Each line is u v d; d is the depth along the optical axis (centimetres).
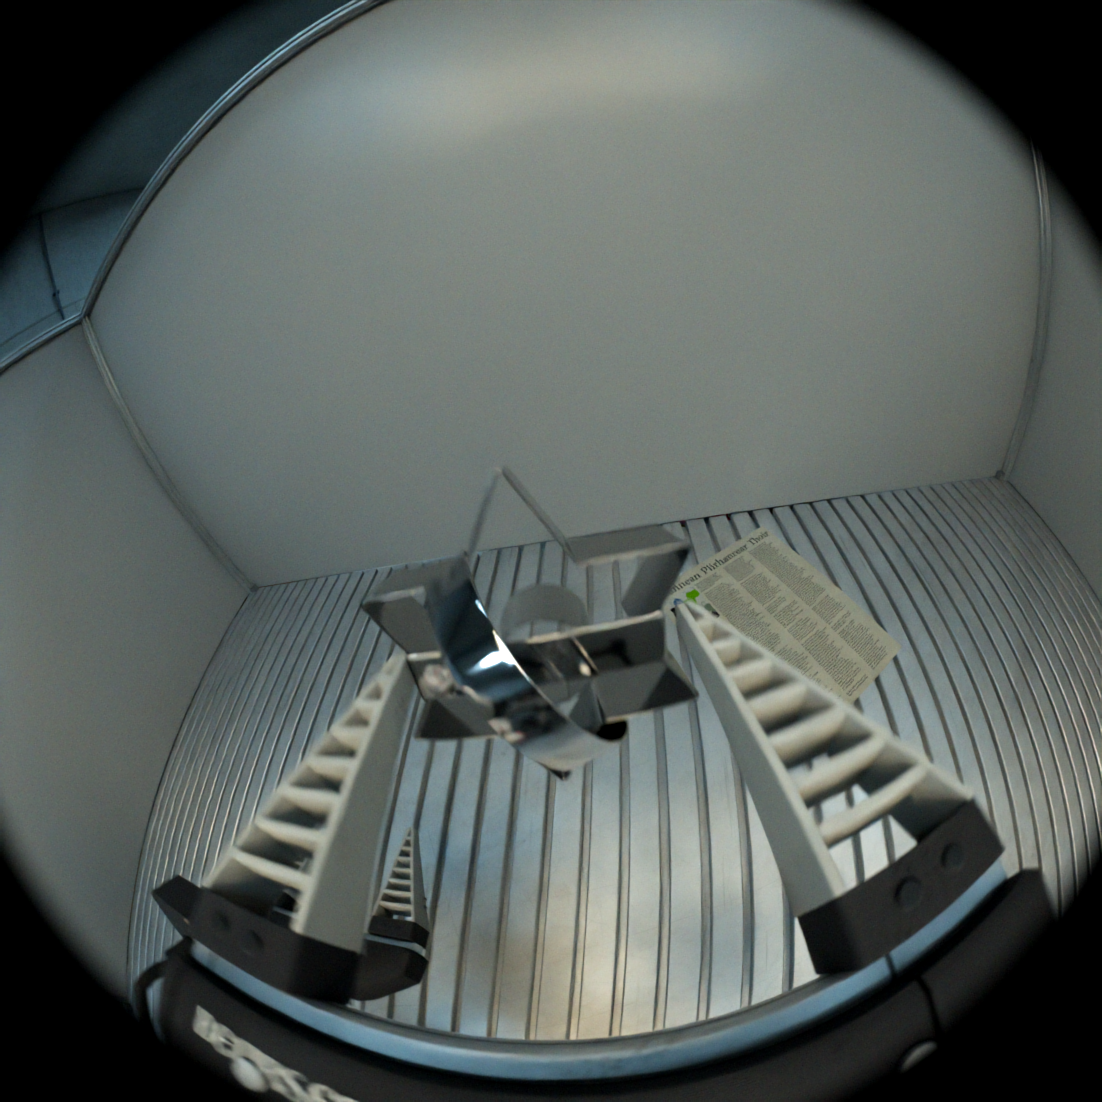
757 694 7.0
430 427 48.6
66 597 27.1
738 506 54.1
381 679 8.8
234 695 52.9
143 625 46.0
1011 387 26.4
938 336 27.9
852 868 17.3
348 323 37.7
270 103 12.0
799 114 14.1
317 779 6.3
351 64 11.4
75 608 29.1
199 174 15.9
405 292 35.5
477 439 49.7
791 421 43.2
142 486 48.3
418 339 39.9
